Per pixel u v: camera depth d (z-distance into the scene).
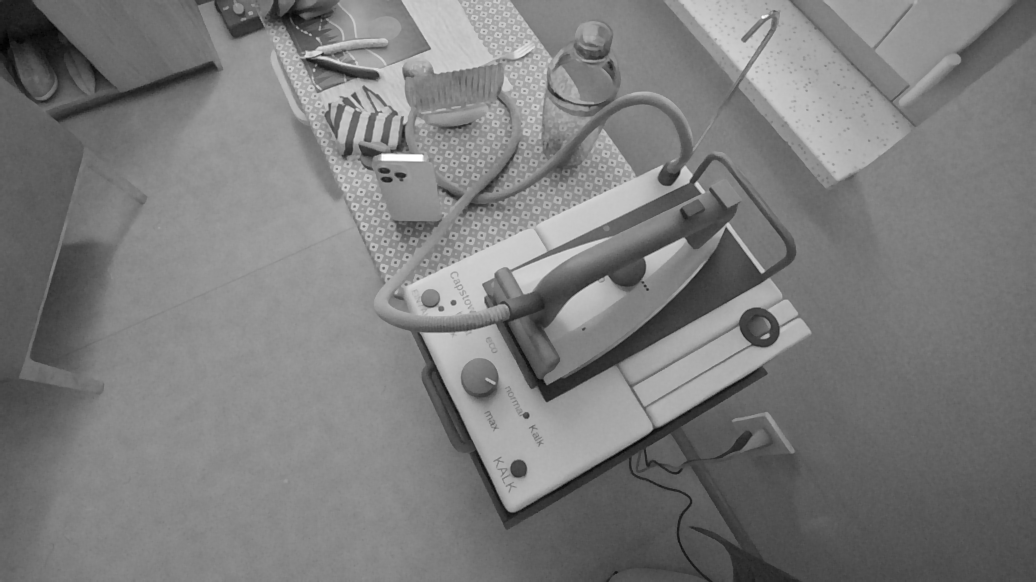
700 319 0.522
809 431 0.887
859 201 0.606
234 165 1.766
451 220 0.661
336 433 1.445
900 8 0.548
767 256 0.794
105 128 1.812
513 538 1.355
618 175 0.728
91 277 1.603
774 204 0.733
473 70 0.661
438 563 1.329
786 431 0.951
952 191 0.508
